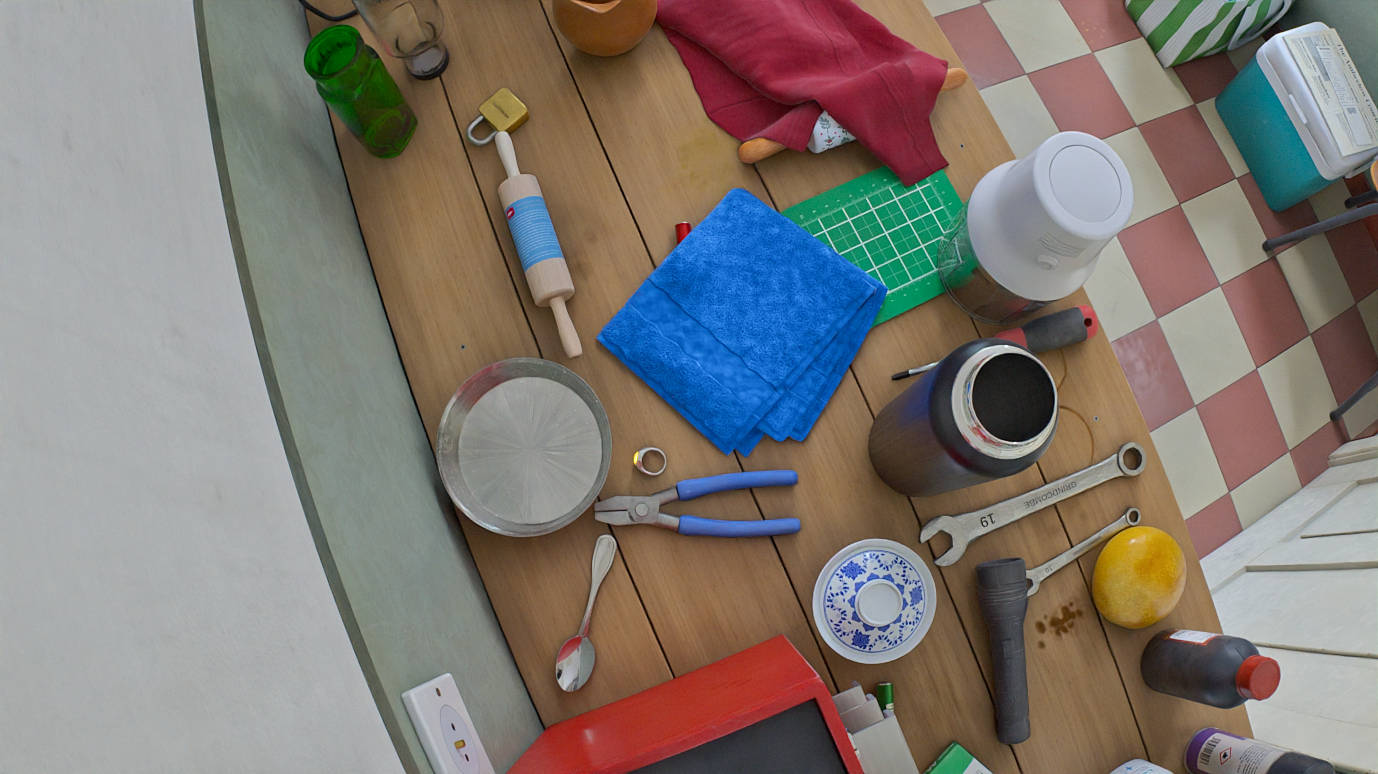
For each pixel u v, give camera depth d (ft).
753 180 2.681
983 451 1.722
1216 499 5.271
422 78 2.758
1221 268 5.603
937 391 1.796
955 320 2.584
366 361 2.230
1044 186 1.933
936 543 2.453
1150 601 2.236
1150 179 5.743
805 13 2.761
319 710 1.179
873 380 2.551
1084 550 2.421
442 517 2.356
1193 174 5.752
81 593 0.744
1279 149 5.294
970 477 1.841
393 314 2.613
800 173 2.684
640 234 2.685
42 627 0.653
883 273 2.605
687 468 2.508
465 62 2.786
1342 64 4.798
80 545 0.777
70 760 0.601
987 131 2.710
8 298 0.777
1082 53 5.956
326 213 2.349
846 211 2.646
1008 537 2.451
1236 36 5.345
